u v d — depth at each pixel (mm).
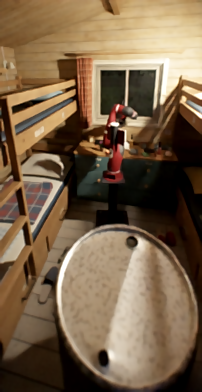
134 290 824
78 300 792
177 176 2416
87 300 791
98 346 661
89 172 2385
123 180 1913
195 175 2192
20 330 1312
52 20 1973
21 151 1257
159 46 2187
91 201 2556
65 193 2210
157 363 621
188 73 2215
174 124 2418
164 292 815
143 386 561
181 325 711
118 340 675
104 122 2581
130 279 867
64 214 2125
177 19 2067
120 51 2290
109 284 848
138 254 981
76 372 636
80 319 732
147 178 2243
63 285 847
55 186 2220
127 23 2179
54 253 1851
